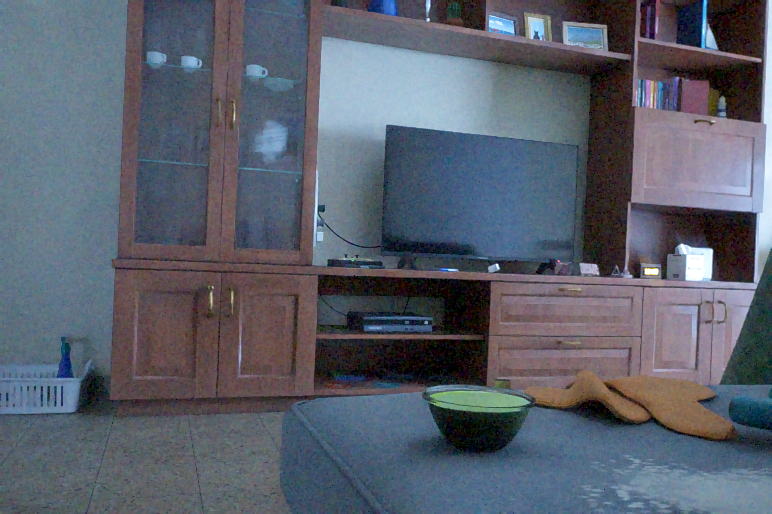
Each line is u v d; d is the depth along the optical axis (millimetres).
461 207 3003
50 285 2686
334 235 3053
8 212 2635
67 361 2445
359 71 3077
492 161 3048
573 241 3192
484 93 3280
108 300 2755
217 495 1638
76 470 1778
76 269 2715
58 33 2680
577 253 3463
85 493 1614
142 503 1566
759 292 1683
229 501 1601
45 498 1571
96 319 2742
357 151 3081
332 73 3037
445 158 2975
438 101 3204
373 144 3104
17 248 2647
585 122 3465
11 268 2641
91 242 2731
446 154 2976
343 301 3071
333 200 3049
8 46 2625
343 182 3062
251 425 2326
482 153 3032
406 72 3150
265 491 1680
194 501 1592
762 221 3851
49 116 2675
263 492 1672
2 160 2625
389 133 2890
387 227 2894
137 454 1940
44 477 1714
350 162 3071
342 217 3063
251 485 1719
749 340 1687
